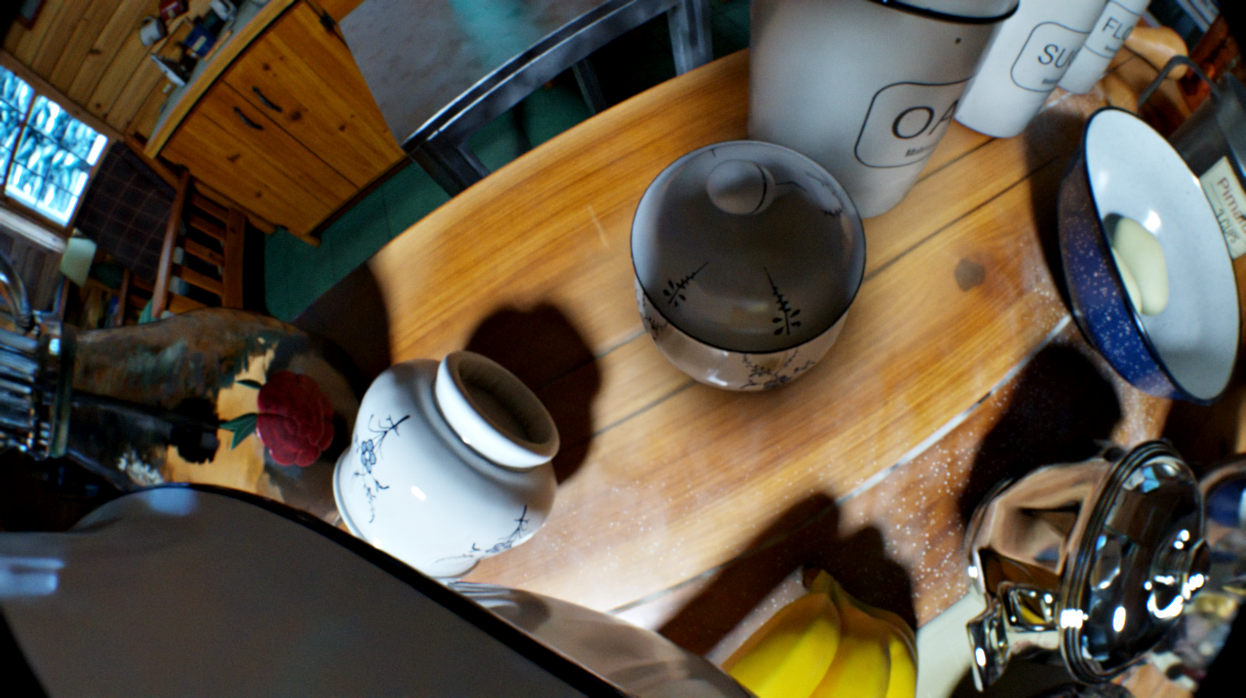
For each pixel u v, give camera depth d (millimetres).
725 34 1410
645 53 1457
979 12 81
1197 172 99
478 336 254
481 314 258
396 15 467
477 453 154
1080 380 164
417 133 371
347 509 153
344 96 1089
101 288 1250
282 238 1681
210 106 807
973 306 195
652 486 211
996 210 203
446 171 440
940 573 163
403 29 446
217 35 827
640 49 1468
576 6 374
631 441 220
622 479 215
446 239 280
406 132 373
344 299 290
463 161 436
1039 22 118
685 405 219
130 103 831
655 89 277
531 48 369
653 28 1492
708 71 272
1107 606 58
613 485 216
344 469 164
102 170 815
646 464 215
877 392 198
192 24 756
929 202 215
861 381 201
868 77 126
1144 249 132
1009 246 196
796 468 198
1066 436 159
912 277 208
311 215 1411
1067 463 113
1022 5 118
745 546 193
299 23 796
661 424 219
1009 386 178
